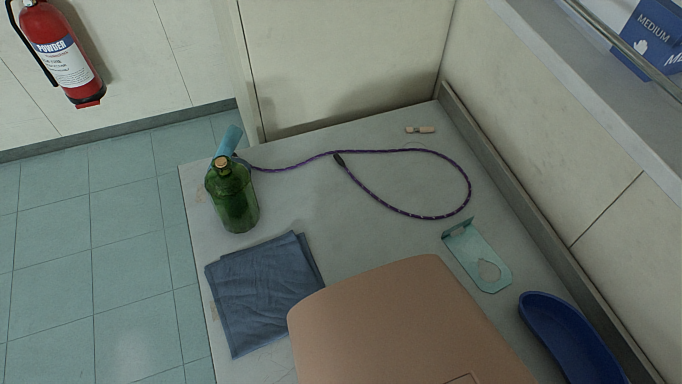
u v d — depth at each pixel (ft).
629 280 2.393
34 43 5.069
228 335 2.647
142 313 5.463
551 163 2.729
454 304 2.170
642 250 2.255
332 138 3.564
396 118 3.696
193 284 5.683
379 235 3.055
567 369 2.552
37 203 6.379
